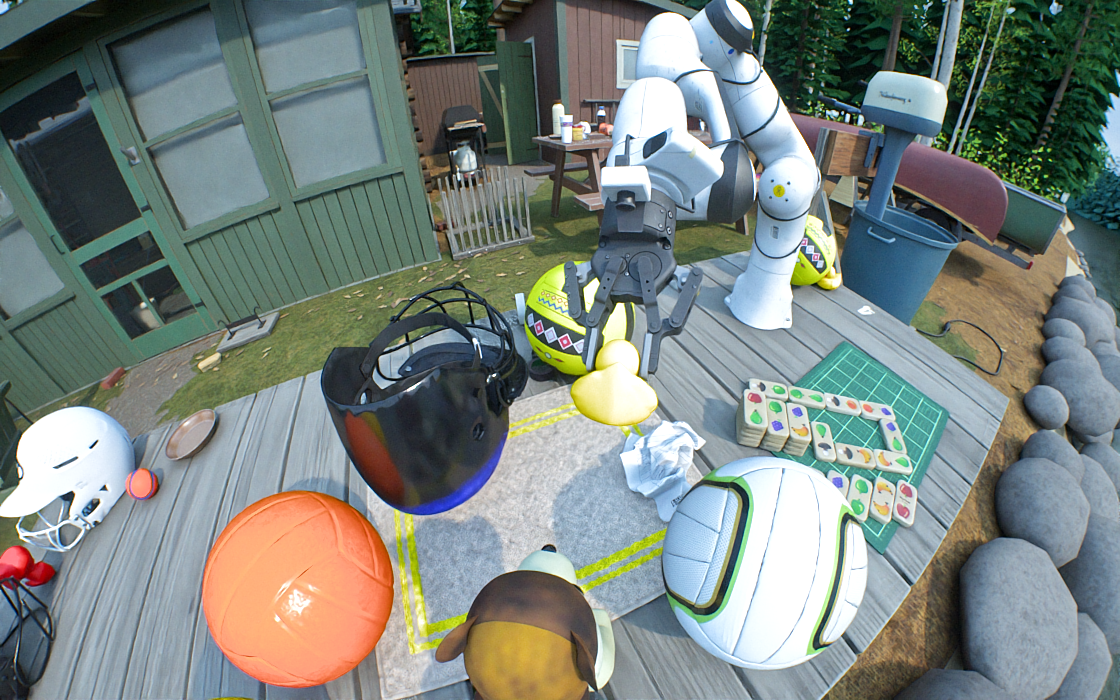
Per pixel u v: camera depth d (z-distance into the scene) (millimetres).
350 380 381
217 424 579
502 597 206
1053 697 375
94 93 800
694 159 266
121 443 422
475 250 2470
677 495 446
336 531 277
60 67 618
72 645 191
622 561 404
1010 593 509
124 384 1472
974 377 607
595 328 310
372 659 305
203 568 349
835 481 452
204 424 569
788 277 708
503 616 194
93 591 261
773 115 536
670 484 449
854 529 233
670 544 302
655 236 298
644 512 456
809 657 211
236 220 1633
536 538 432
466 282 2161
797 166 525
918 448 481
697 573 254
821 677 270
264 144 1503
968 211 1718
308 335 1793
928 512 401
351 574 259
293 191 1746
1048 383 1167
